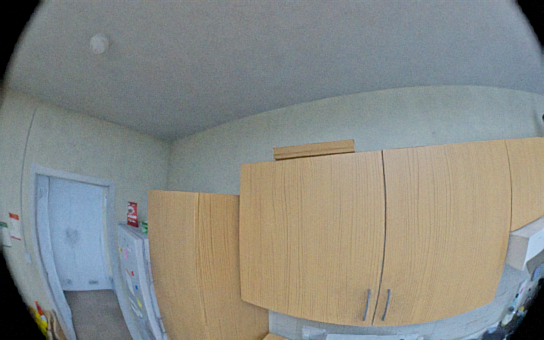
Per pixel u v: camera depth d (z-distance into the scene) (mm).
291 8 443
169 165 1761
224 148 1359
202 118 1302
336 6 414
